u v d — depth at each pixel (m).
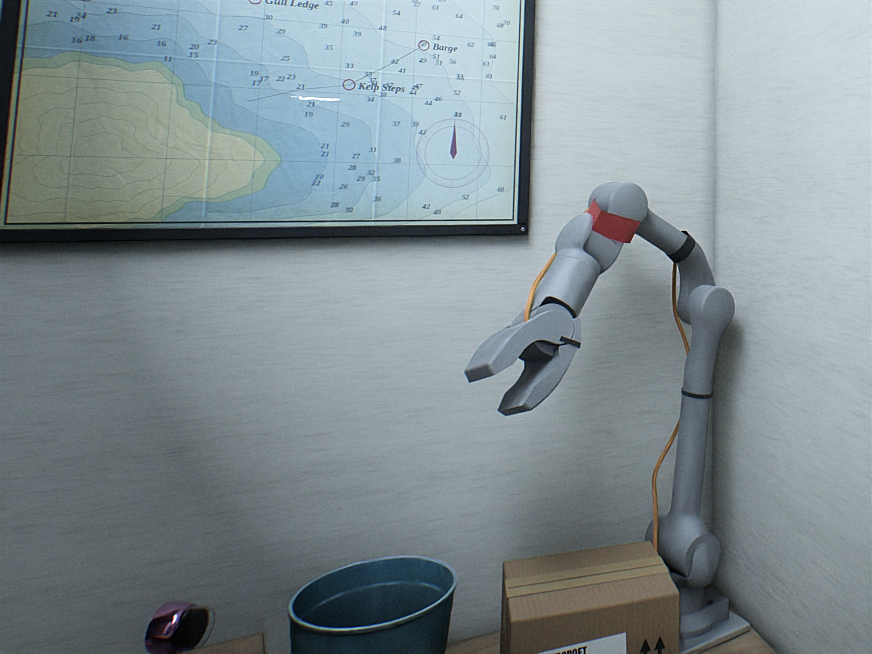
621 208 1.111
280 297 1.063
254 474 1.032
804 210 1.117
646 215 1.157
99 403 0.965
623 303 1.284
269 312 1.056
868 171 0.990
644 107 1.332
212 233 1.019
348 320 1.098
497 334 0.986
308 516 1.056
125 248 0.991
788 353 1.135
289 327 1.065
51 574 0.931
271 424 1.046
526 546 1.181
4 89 0.937
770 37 1.230
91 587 0.946
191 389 1.009
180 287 1.013
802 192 1.124
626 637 0.937
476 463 1.159
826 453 1.038
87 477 0.954
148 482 0.980
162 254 1.008
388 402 1.112
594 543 1.228
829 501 1.026
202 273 1.025
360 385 1.098
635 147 1.318
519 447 1.189
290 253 1.073
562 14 1.280
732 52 1.345
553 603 0.936
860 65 1.016
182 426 1.001
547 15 1.269
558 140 1.259
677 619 0.959
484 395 1.173
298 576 1.044
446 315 1.158
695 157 1.368
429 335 1.145
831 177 1.061
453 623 1.126
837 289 1.036
